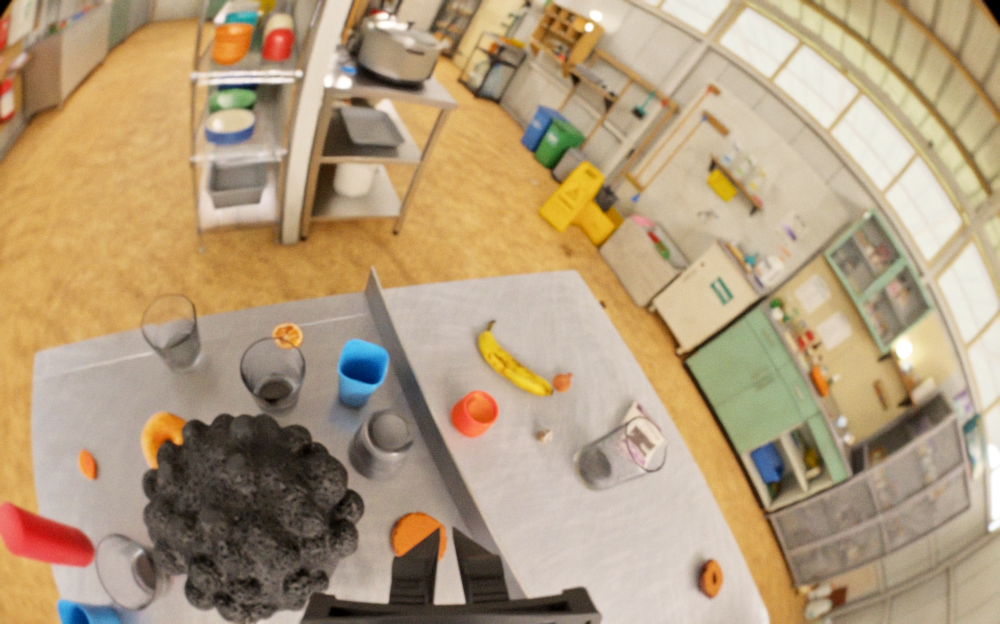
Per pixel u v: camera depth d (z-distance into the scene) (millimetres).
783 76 2722
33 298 666
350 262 1796
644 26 2675
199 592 194
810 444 2200
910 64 766
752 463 2320
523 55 3978
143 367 363
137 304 1069
